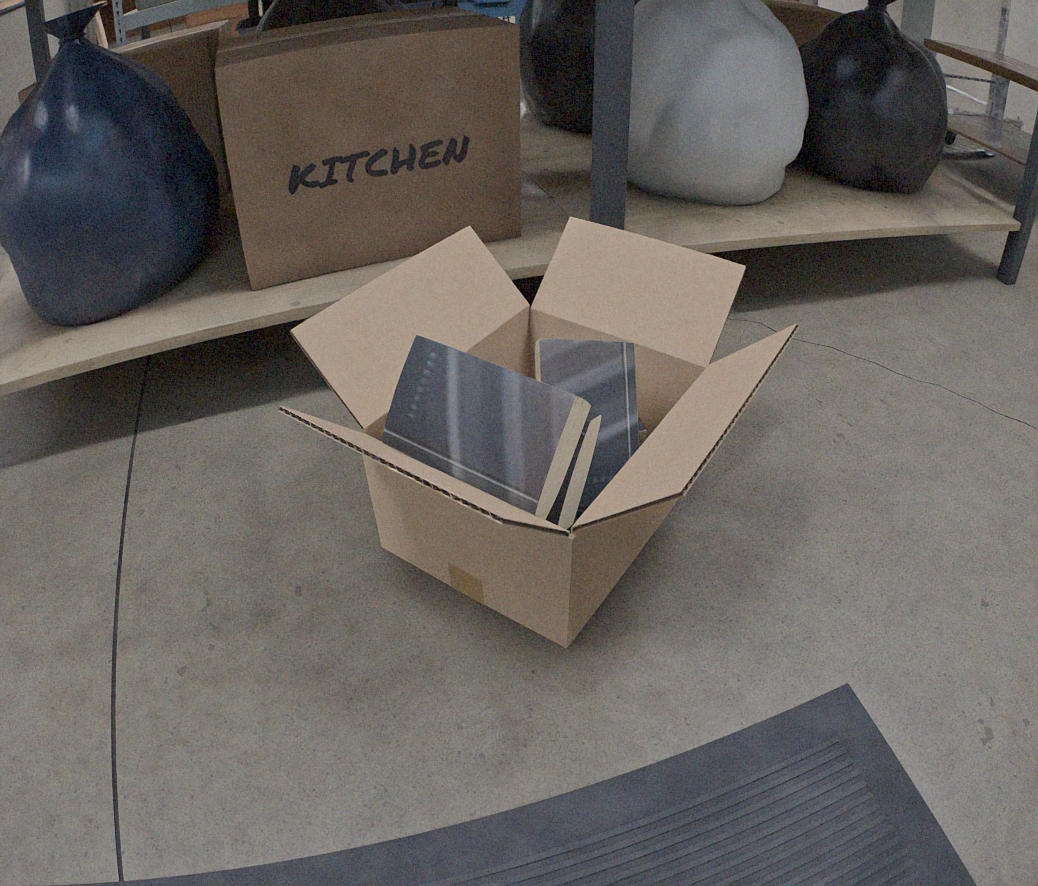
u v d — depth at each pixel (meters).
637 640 0.750
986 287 1.413
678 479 0.565
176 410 1.051
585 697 0.697
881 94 1.204
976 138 1.923
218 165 1.294
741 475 0.943
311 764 0.631
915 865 0.525
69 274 0.881
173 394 1.084
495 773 0.633
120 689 0.675
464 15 1.003
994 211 1.372
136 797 0.581
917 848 0.539
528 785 0.624
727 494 0.916
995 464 0.956
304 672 0.712
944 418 1.040
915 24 2.919
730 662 0.725
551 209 1.211
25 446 0.985
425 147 0.972
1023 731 0.623
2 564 0.796
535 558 0.682
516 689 0.705
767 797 0.598
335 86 0.867
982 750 0.614
